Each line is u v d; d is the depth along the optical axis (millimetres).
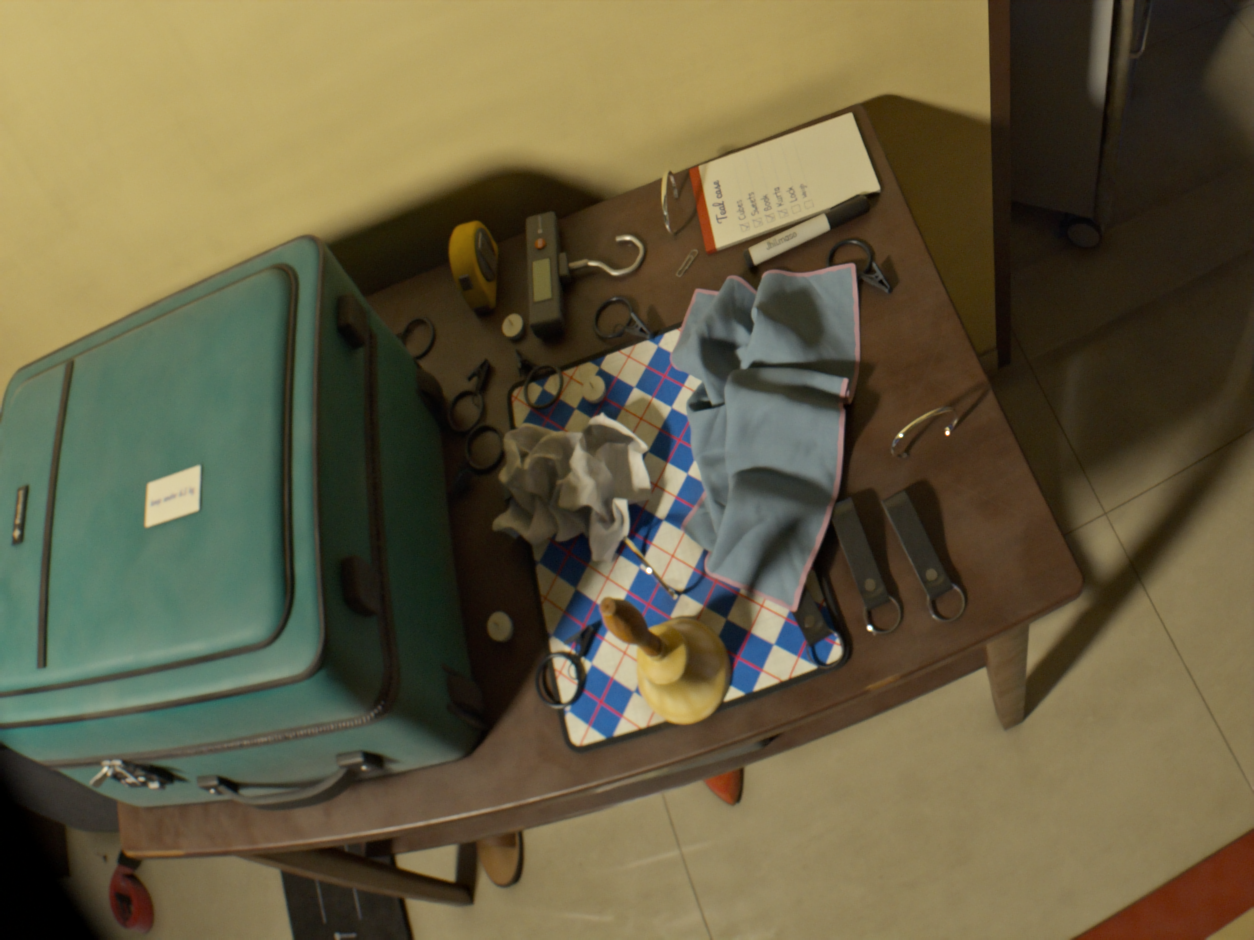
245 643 379
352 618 441
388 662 463
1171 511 1423
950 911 1008
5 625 305
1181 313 1671
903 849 1070
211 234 711
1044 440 1514
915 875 1044
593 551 659
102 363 485
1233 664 1247
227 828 433
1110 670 1253
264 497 444
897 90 1077
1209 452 1489
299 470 471
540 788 539
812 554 672
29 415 434
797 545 675
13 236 541
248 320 534
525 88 833
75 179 573
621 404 770
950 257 1327
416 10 723
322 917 805
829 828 1086
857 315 840
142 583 377
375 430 589
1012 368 1605
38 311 599
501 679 594
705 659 604
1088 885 1032
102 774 323
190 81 617
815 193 928
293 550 433
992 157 1234
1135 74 2070
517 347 806
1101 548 1386
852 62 1019
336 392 542
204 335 519
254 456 462
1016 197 1722
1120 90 1473
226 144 673
